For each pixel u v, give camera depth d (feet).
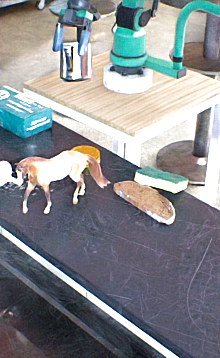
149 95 6.455
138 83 6.442
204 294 4.294
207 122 11.773
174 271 4.479
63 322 4.740
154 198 5.128
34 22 18.508
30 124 5.925
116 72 6.522
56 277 4.845
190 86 6.658
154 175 5.225
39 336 4.617
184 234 4.827
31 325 4.704
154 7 6.289
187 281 4.397
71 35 17.713
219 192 11.537
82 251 4.631
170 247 4.696
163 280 4.399
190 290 4.323
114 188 5.230
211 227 4.907
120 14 6.241
